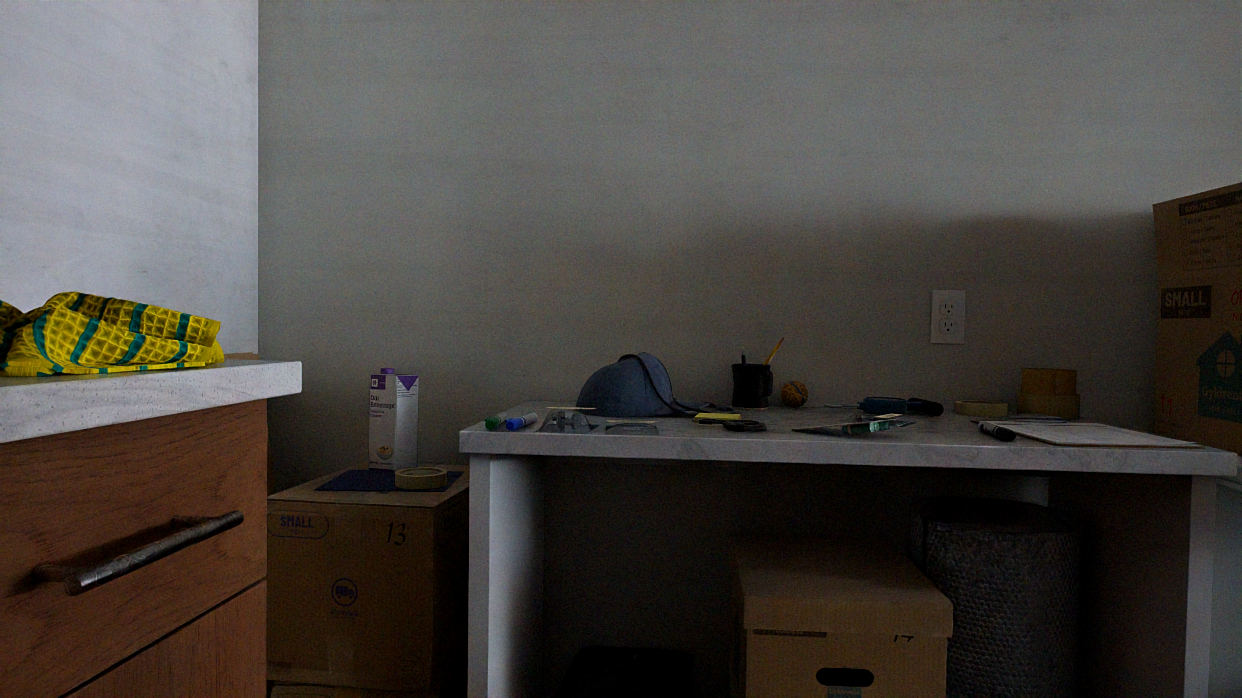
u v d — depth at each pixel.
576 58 1.798
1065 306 1.720
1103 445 1.219
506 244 1.826
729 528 1.800
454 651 1.485
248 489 0.715
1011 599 1.426
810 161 1.759
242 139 1.807
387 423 1.665
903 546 1.767
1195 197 1.515
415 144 1.838
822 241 1.762
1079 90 1.704
